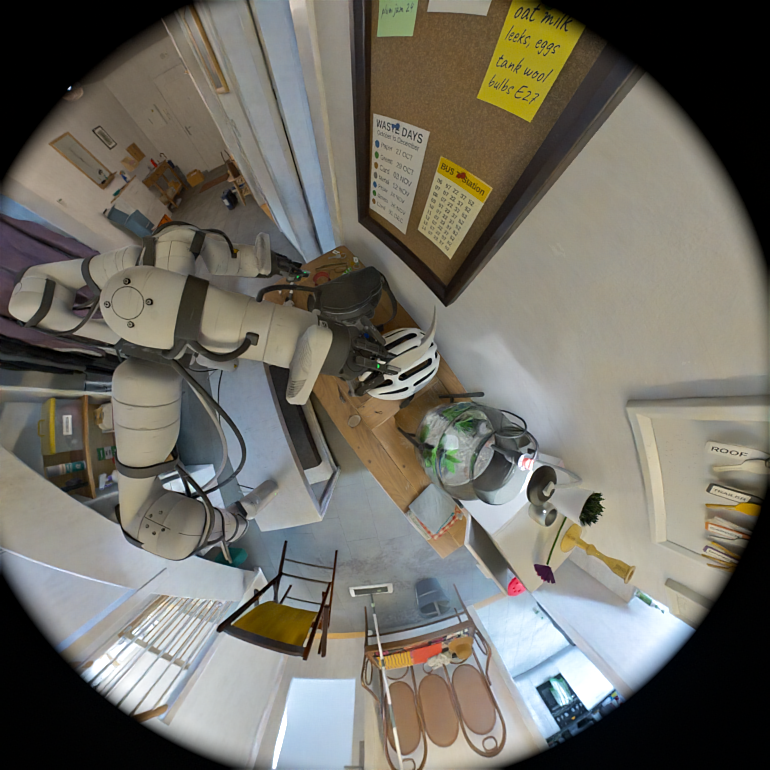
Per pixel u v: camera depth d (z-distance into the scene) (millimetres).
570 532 208
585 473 226
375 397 551
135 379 88
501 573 251
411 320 599
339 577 1138
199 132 1345
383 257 503
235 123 470
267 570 1129
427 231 281
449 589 1094
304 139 554
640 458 106
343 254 645
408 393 498
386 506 1263
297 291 619
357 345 234
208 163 2020
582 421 207
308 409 1233
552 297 175
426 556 1175
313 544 1198
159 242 142
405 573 1145
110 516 550
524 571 204
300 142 558
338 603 1076
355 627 1008
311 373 149
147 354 94
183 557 115
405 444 540
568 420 238
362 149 211
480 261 222
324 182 397
